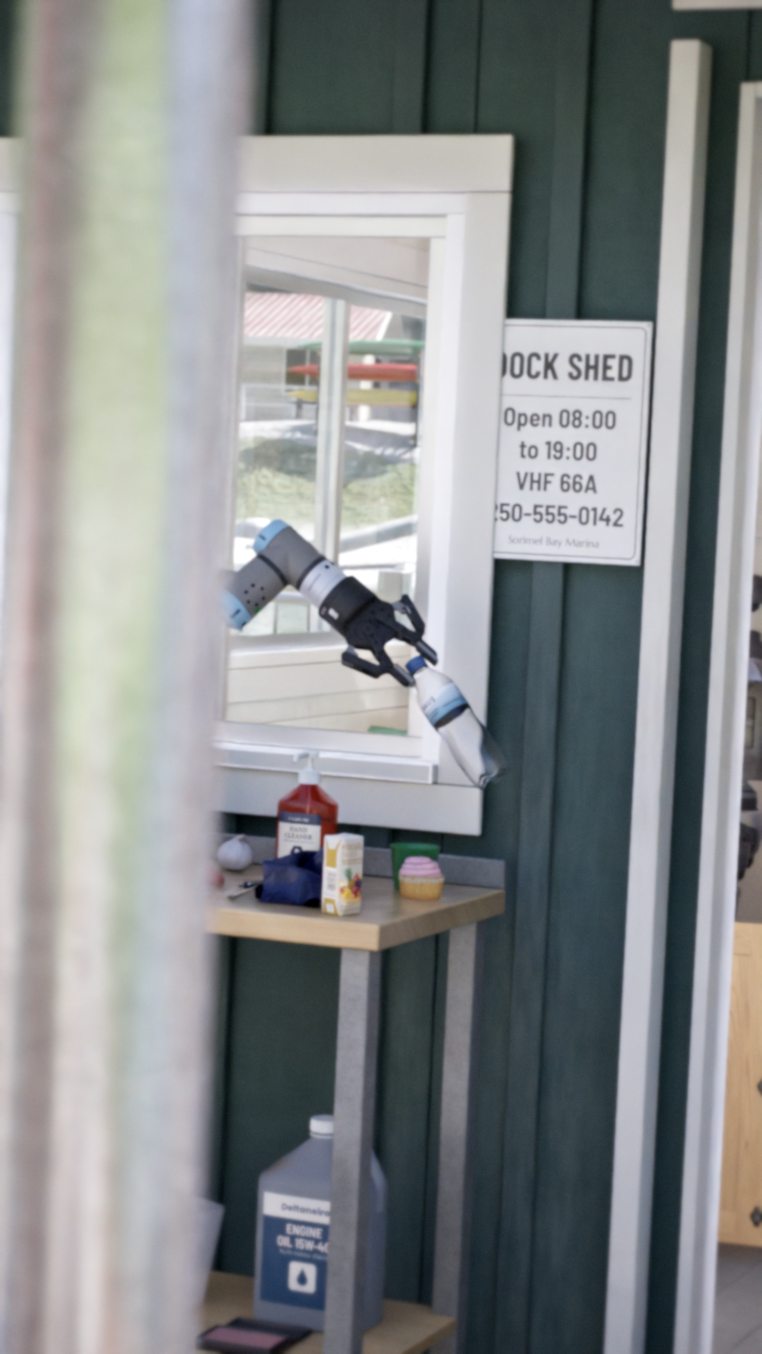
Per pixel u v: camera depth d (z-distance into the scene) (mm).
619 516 4170
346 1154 3798
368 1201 3826
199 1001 495
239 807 4415
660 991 4166
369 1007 3787
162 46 474
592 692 4223
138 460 477
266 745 4452
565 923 4253
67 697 479
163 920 485
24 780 484
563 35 4183
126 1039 484
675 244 4066
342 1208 3803
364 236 4341
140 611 479
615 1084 4232
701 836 4167
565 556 4204
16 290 487
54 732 480
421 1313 4163
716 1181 4255
